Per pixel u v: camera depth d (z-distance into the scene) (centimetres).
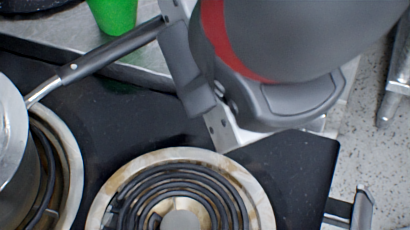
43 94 66.7
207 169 72.4
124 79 84.7
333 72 40.1
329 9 28.1
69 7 86.8
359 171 174.9
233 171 73.6
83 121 77.6
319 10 28.2
